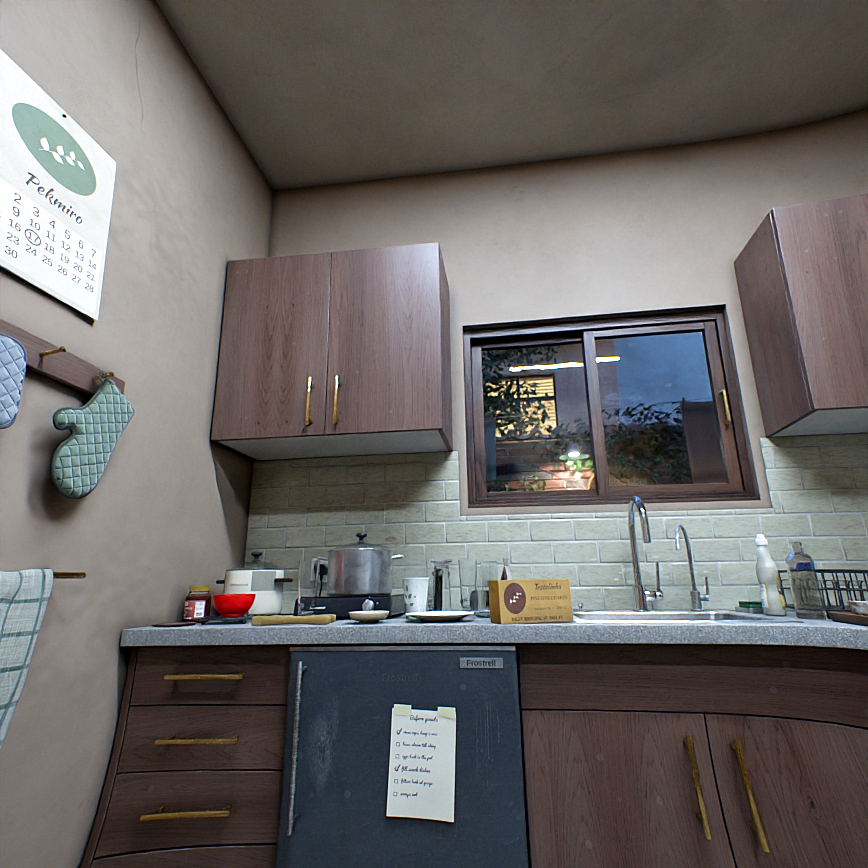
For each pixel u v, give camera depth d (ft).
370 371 6.045
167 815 4.181
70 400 4.218
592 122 7.131
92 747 4.338
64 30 4.595
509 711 4.056
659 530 6.164
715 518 6.119
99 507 4.453
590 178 7.563
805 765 3.863
